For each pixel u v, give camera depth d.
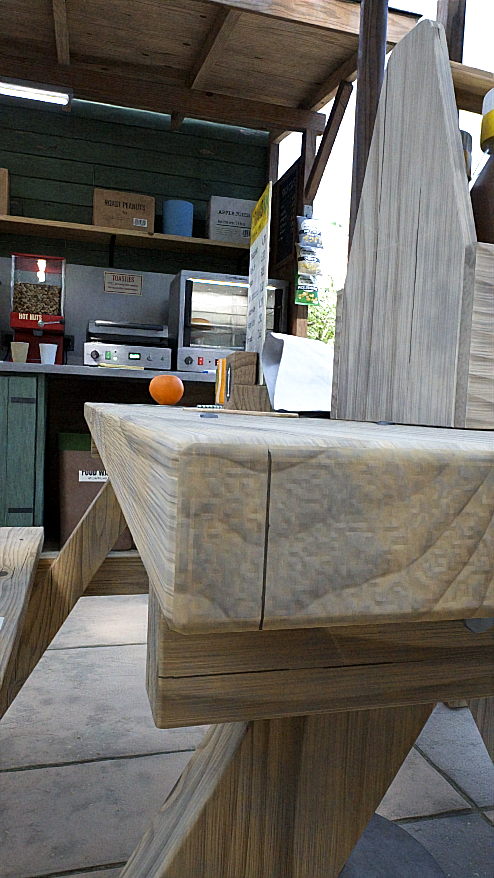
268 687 0.239
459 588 0.117
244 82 2.887
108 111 3.375
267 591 0.107
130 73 2.894
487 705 0.543
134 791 1.158
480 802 1.173
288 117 2.941
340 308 0.367
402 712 0.299
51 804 1.112
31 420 2.725
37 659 1.264
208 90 3.027
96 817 1.081
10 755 1.257
